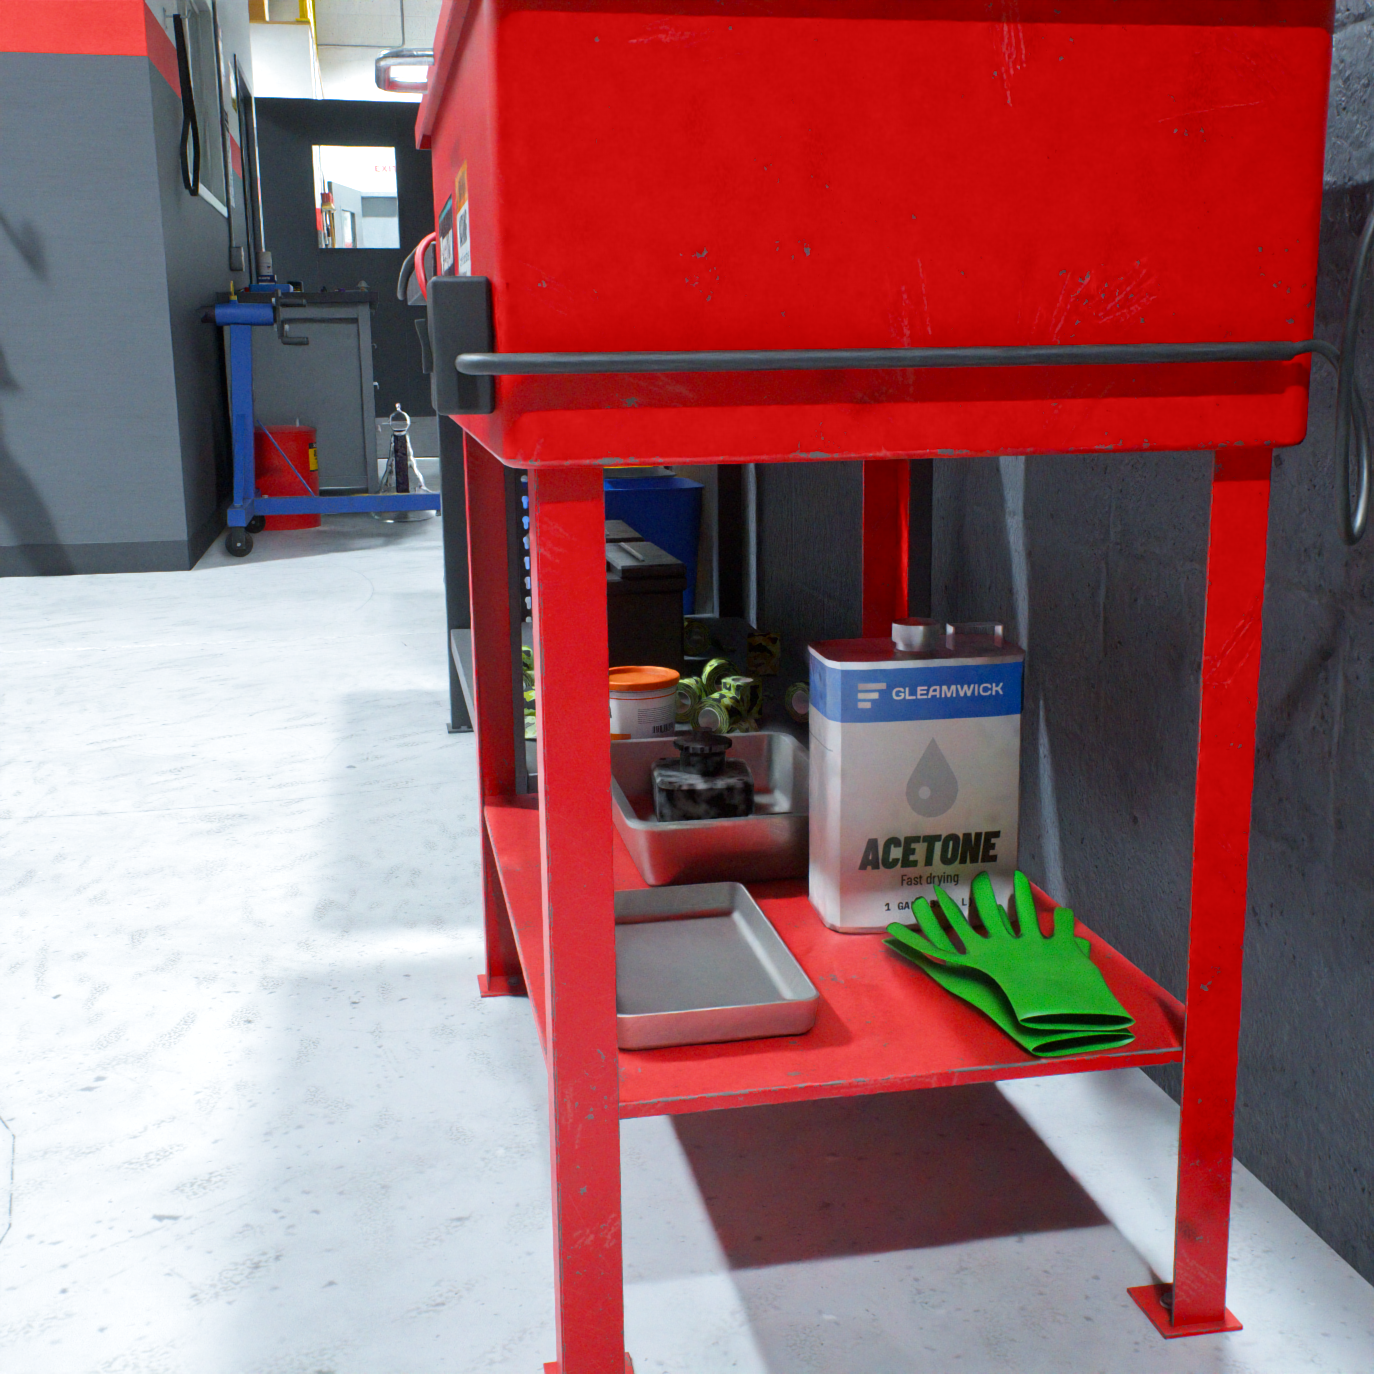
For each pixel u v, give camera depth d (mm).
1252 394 1017
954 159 952
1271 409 1022
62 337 4976
